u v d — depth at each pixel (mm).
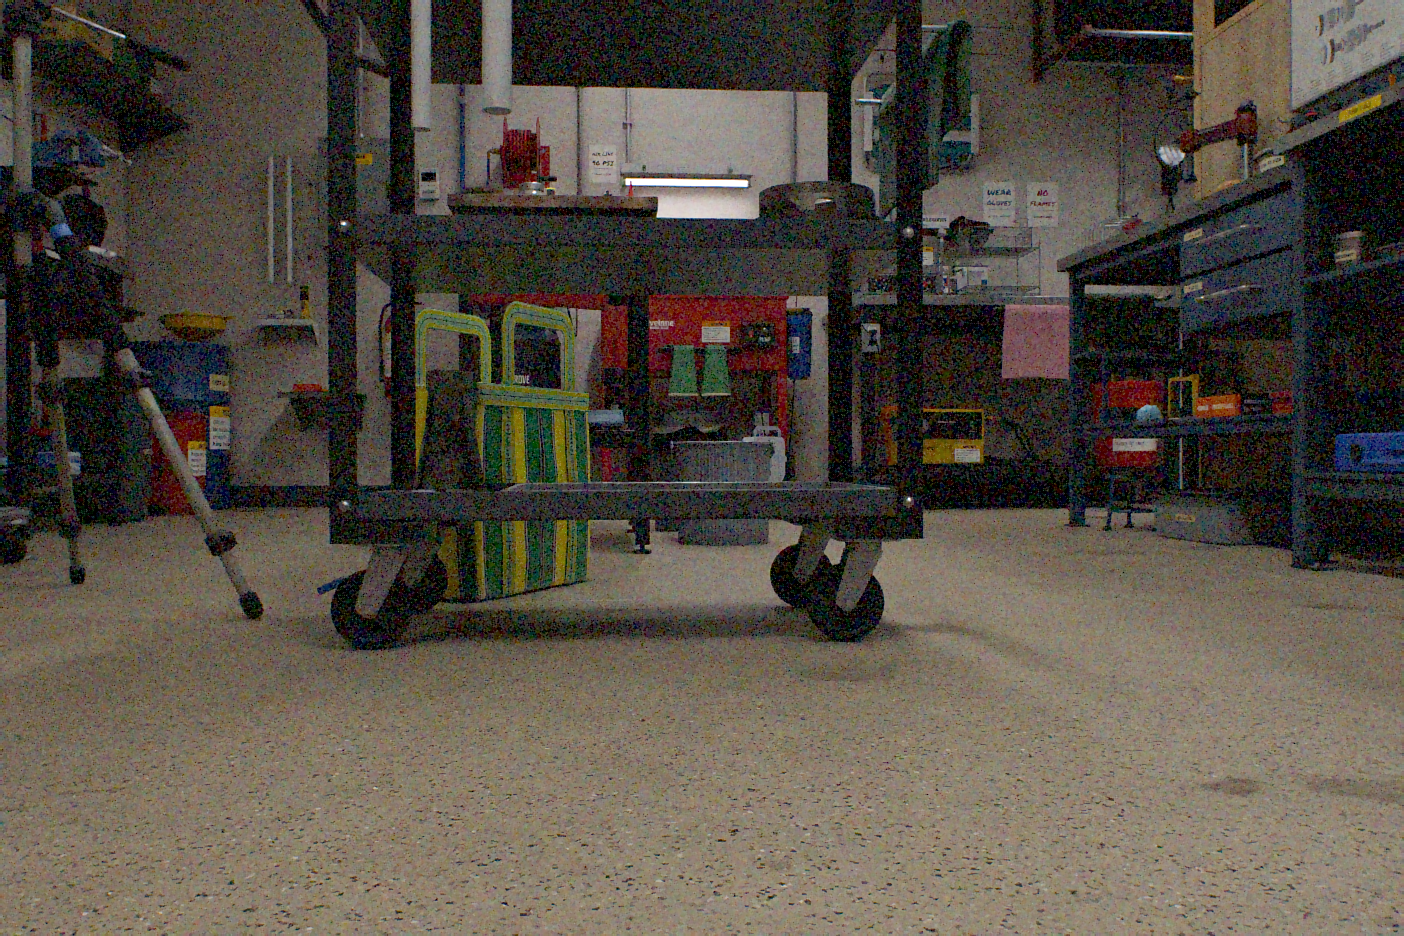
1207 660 1345
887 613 1754
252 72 5373
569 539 2131
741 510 1435
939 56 1522
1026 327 4813
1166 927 588
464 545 1894
